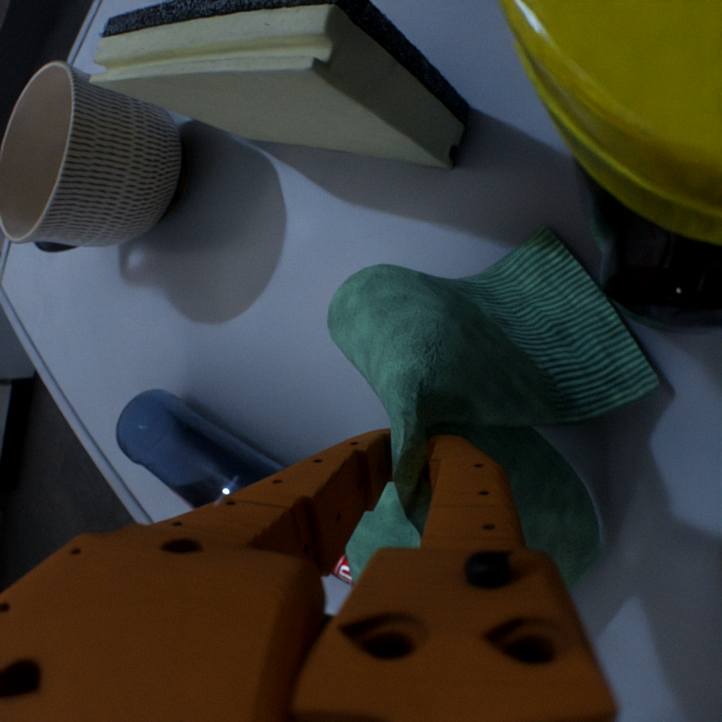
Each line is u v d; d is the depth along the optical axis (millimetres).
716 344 139
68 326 326
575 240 161
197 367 256
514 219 172
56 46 357
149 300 274
